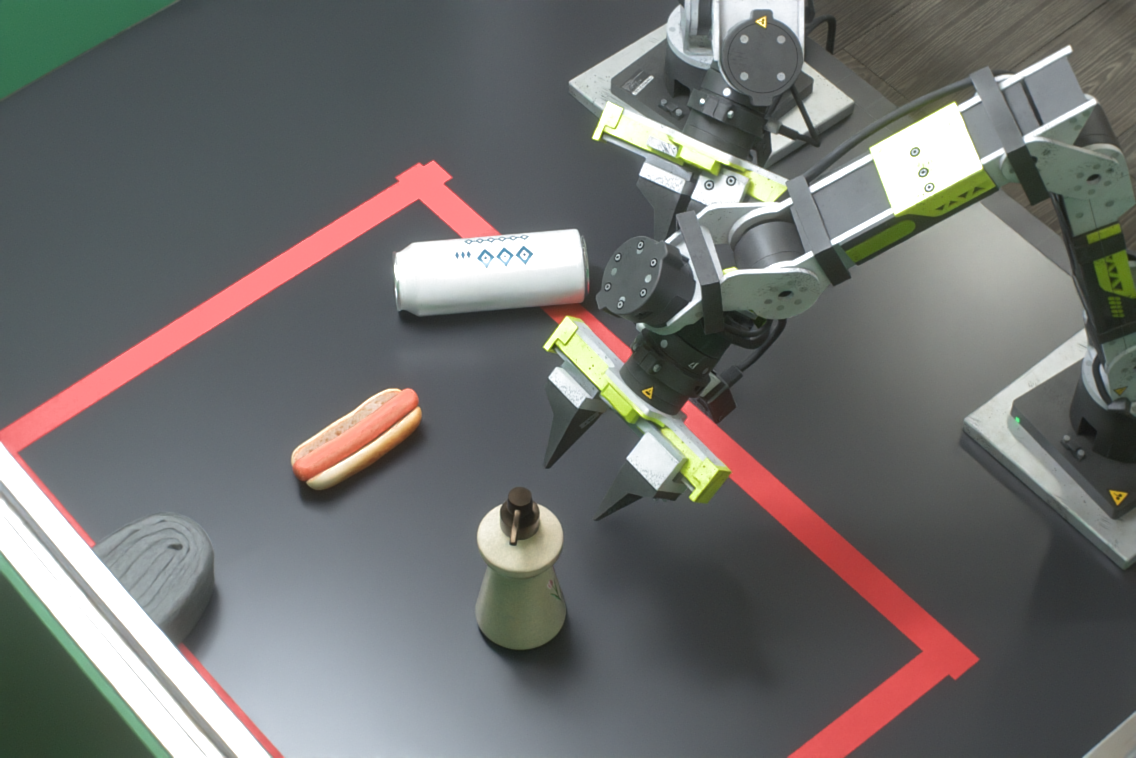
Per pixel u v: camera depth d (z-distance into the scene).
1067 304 2.264
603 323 2.242
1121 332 1.981
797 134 1.960
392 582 2.068
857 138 1.846
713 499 2.125
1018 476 2.138
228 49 2.453
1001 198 2.348
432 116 2.398
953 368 2.216
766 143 2.038
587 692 2.005
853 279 2.278
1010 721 1.991
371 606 2.053
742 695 2.005
